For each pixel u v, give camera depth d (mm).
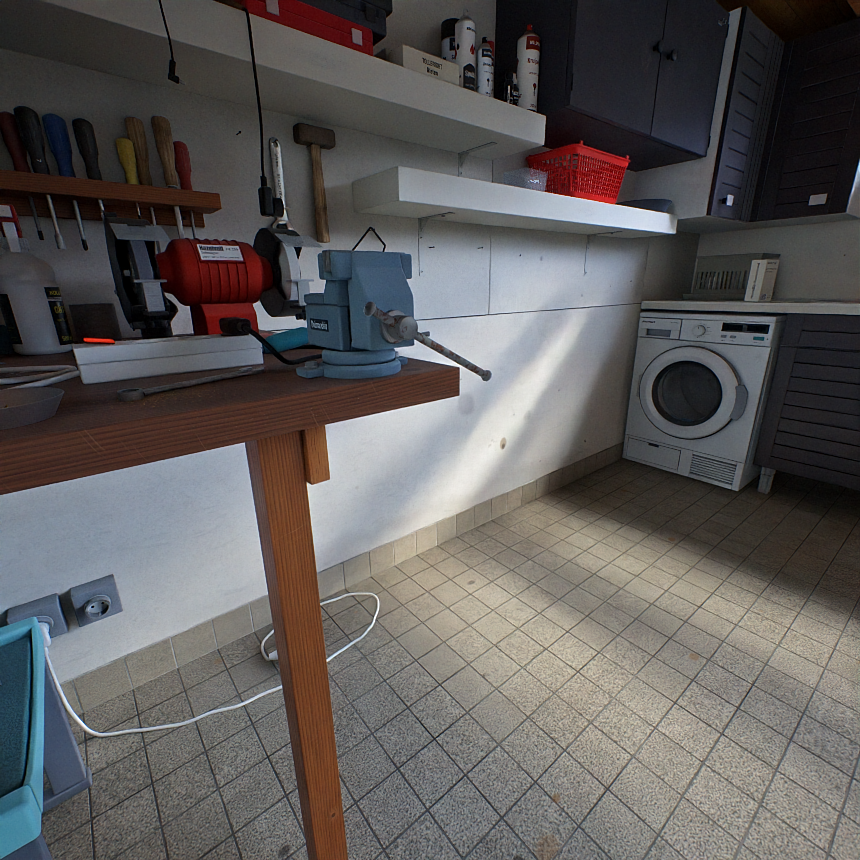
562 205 1477
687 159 1870
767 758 988
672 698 1130
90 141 827
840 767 970
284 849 841
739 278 2289
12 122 788
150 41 766
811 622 1375
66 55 811
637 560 1687
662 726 1060
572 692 1149
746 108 1858
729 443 2164
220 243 810
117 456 372
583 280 2012
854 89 1806
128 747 1031
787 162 2003
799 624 1367
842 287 2205
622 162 1641
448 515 1812
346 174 1220
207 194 951
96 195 841
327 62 921
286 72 879
